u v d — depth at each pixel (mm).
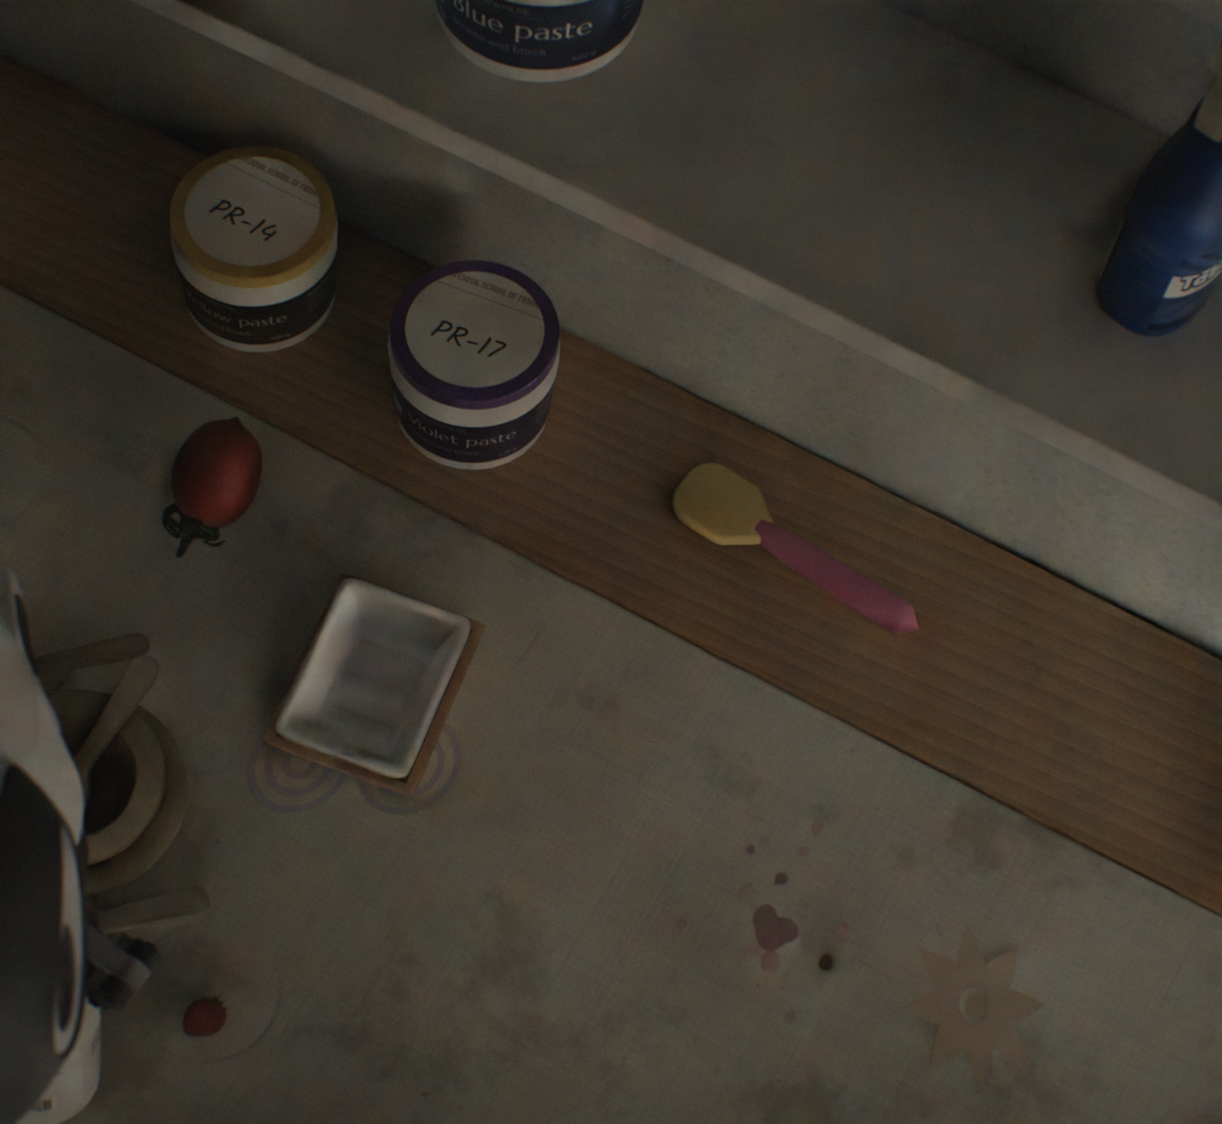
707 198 1126
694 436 1575
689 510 1530
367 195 1605
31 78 1679
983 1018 1400
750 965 1407
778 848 1443
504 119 1140
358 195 1611
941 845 1450
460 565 1519
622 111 1147
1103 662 1517
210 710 1460
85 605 1488
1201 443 1080
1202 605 1494
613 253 1511
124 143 1657
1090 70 1159
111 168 1646
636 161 1133
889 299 1106
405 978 1389
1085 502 1469
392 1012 1379
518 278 1511
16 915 666
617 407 1582
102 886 1390
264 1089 1352
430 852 1427
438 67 1152
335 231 1539
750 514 1532
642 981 1398
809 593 1526
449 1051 1370
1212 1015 1409
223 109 1608
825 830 1450
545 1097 1361
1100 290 1103
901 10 1194
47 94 1673
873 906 1429
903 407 1486
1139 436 1080
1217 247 1041
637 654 1497
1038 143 1155
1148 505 1436
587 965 1400
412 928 1404
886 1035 1392
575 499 1547
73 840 724
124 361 1573
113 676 1467
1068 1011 1405
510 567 1520
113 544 1509
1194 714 1504
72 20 1611
